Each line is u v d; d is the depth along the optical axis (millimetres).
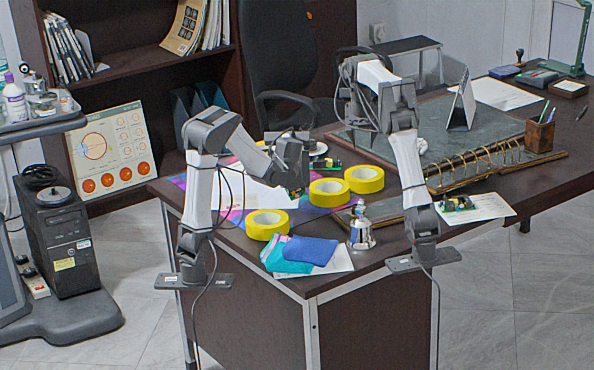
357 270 2528
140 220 4390
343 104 4125
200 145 2286
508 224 2885
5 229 3453
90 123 4257
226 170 3029
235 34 4418
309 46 4029
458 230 2714
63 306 3669
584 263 4019
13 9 3977
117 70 4185
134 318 3732
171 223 3014
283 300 2617
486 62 5255
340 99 4222
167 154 4756
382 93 2426
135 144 4422
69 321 3585
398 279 2700
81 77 4097
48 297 3723
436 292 3852
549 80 3558
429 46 4974
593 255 4073
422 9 5442
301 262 2544
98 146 4313
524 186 2913
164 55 4336
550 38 4835
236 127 2326
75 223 3563
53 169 3681
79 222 3569
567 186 2945
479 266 4012
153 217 4412
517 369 3429
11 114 3167
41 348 3577
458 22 5306
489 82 3629
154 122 4662
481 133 3203
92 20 4241
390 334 2788
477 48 5268
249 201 2850
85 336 3595
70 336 3562
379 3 5232
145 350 3557
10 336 3569
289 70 3961
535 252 4099
